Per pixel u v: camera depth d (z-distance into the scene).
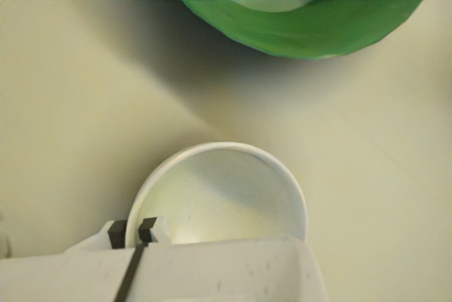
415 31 0.288
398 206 0.311
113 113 0.228
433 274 0.336
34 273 0.135
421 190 0.316
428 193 0.319
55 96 0.216
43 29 0.209
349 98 0.279
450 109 0.312
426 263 0.331
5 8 0.202
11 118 0.211
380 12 0.214
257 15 0.228
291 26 0.224
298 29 0.221
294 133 0.269
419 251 0.326
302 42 0.204
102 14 0.217
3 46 0.204
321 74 0.269
